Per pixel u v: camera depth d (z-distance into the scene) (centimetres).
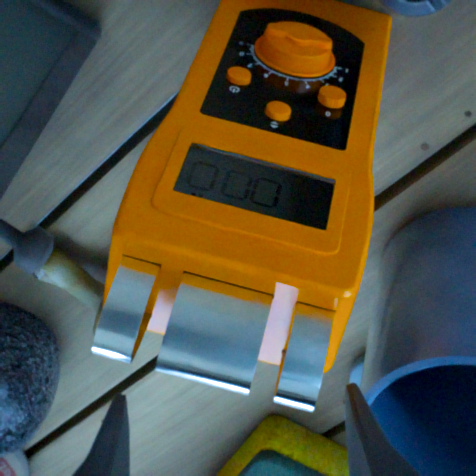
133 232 27.0
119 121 44.5
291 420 53.9
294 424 53.6
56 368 52.2
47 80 37.4
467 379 45.6
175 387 54.0
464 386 45.3
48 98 36.8
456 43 39.4
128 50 42.3
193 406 54.6
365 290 47.7
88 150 45.7
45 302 51.9
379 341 39.8
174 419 55.5
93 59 42.8
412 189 43.9
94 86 43.6
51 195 47.7
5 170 33.4
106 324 25.9
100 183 46.8
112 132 44.9
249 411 54.0
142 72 42.8
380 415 42.0
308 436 53.5
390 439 41.9
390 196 44.6
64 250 49.6
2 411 48.6
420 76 40.6
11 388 48.9
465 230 42.2
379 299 42.5
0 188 32.8
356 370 50.1
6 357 49.4
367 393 38.2
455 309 38.4
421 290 40.0
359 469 25.4
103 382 54.7
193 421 55.3
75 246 49.3
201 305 26.5
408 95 41.2
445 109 41.3
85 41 40.1
